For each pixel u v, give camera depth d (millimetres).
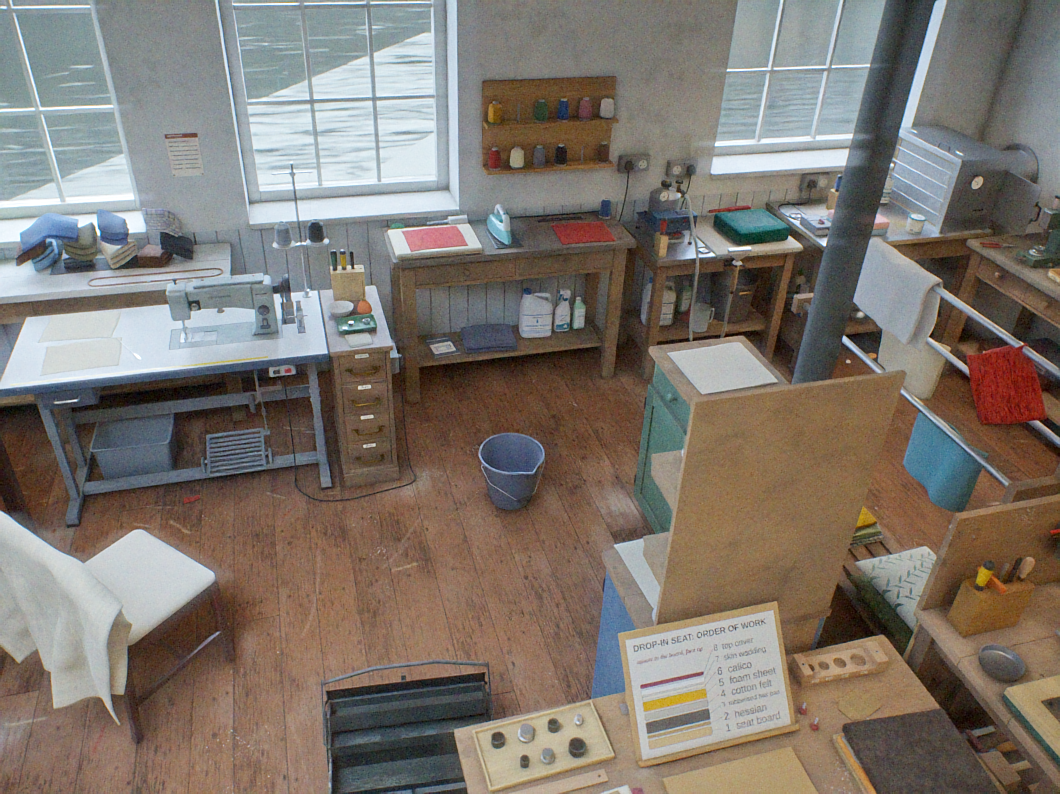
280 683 3235
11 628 2939
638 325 5129
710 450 1963
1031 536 2446
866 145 2172
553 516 4059
